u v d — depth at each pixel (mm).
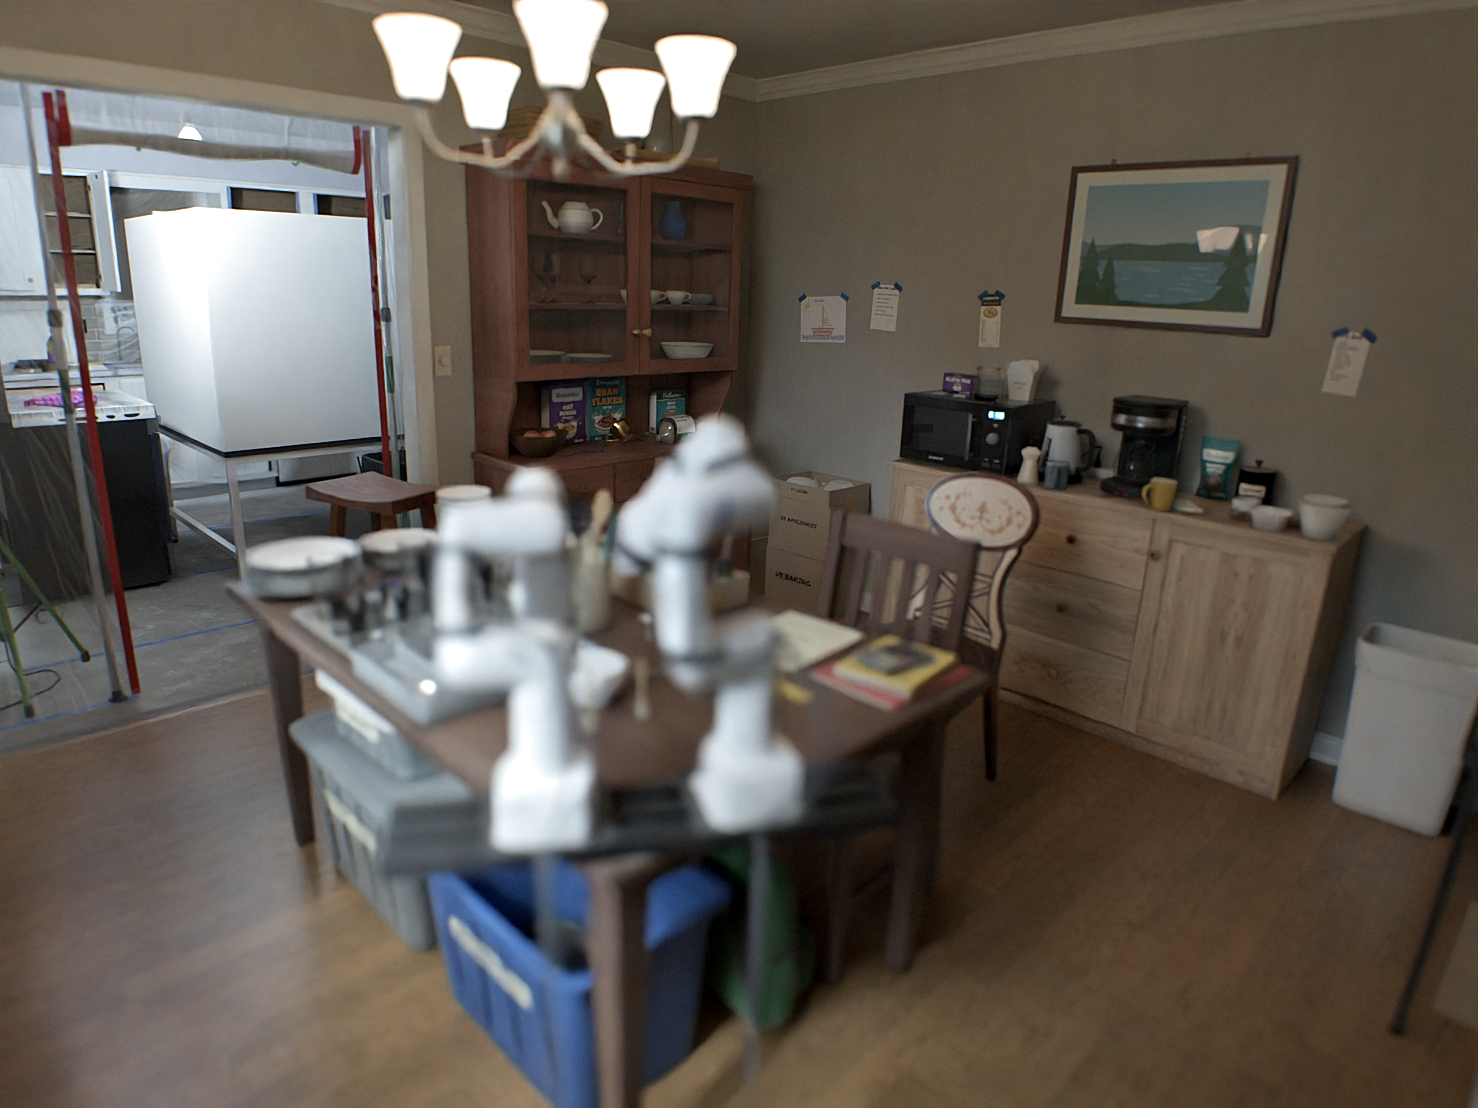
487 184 3292
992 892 2355
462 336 3557
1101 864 2484
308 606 2118
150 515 4303
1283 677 2729
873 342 4146
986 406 3316
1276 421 3029
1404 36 2580
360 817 2067
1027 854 2523
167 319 4363
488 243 3355
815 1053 1829
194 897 2206
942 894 2342
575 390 3864
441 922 1848
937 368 3934
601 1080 1435
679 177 3698
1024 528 2679
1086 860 2501
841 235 4164
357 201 7023
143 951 2014
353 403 4471
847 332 4240
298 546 2305
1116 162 3245
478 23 3277
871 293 4106
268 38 2830
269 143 6191
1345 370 2856
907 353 4028
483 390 3563
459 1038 1829
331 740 2198
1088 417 3496
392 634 1967
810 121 4170
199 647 3705
